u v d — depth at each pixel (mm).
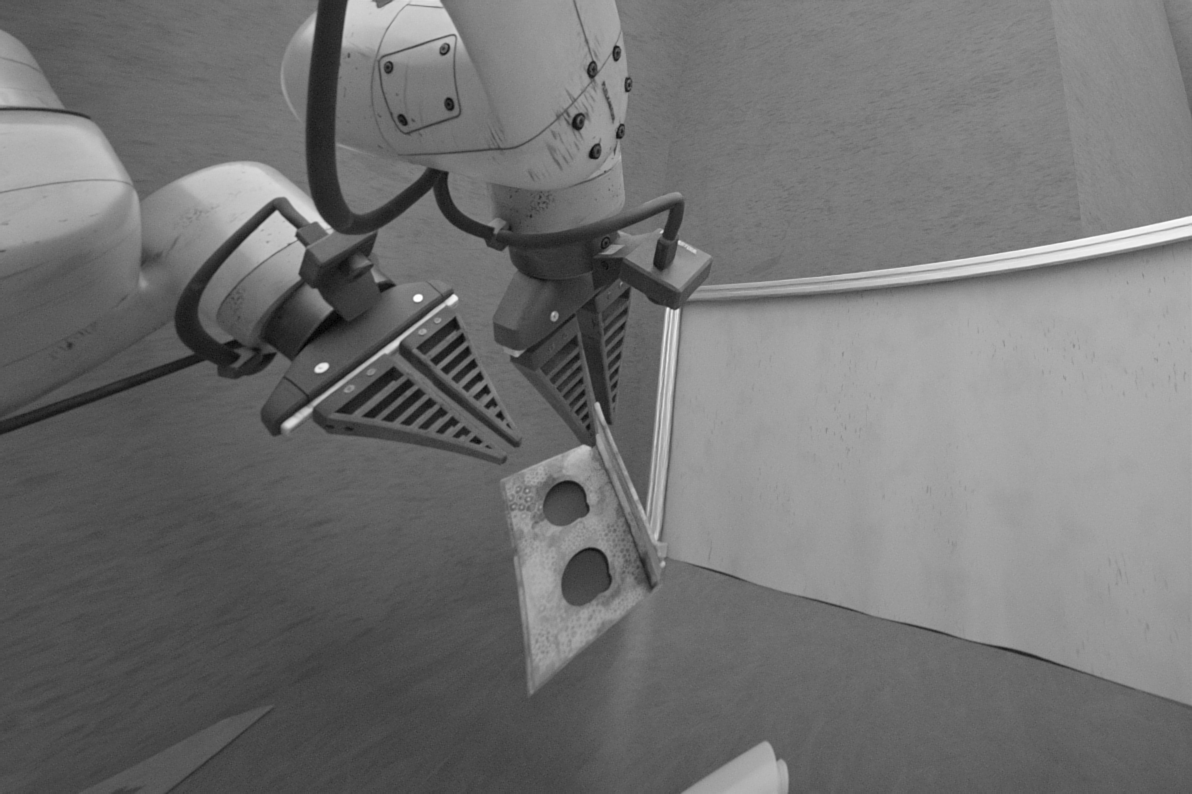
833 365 1165
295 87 198
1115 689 674
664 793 549
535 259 295
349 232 172
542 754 606
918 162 1442
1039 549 806
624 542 335
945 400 1007
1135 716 631
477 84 189
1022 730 609
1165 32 3393
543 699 684
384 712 698
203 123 1001
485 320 1303
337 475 1007
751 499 1105
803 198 1580
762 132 1775
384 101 193
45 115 329
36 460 822
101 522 843
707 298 1395
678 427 1293
